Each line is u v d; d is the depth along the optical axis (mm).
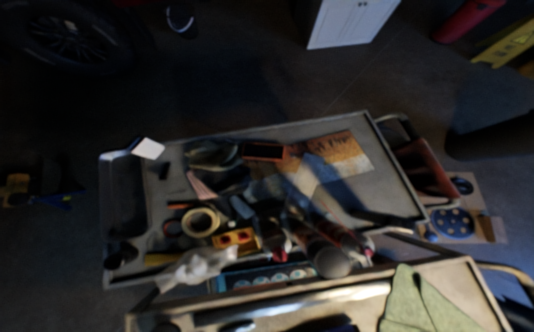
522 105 1665
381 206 536
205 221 516
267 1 2106
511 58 1700
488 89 1722
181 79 1716
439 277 477
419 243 612
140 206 517
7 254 1213
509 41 1606
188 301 459
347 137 606
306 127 621
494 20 2046
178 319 441
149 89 1673
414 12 2074
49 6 1046
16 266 1191
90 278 1173
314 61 1811
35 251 1221
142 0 1132
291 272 977
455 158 1464
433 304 450
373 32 1779
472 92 1708
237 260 474
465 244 1269
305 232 404
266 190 544
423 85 1728
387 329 433
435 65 1813
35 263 1198
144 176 528
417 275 467
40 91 1651
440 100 1673
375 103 1653
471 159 1381
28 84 1675
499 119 1612
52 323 1094
